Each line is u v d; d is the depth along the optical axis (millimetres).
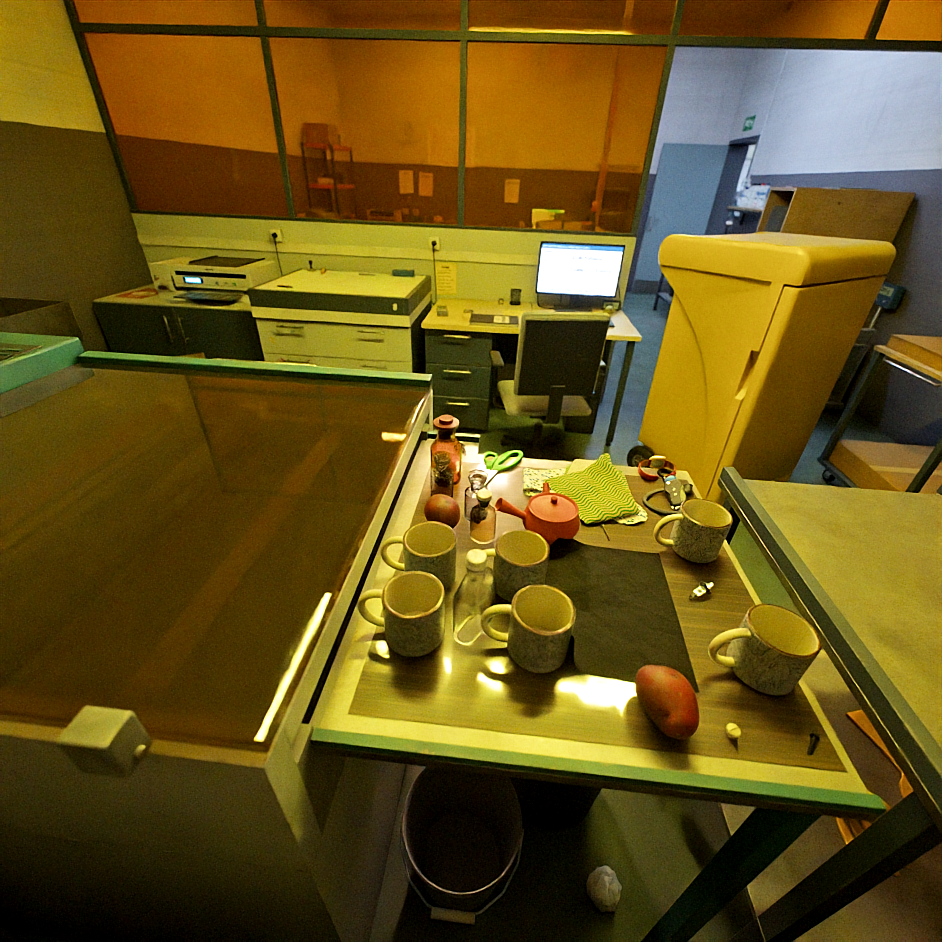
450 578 746
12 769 496
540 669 624
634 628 708
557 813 1158
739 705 608
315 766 571
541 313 2092
